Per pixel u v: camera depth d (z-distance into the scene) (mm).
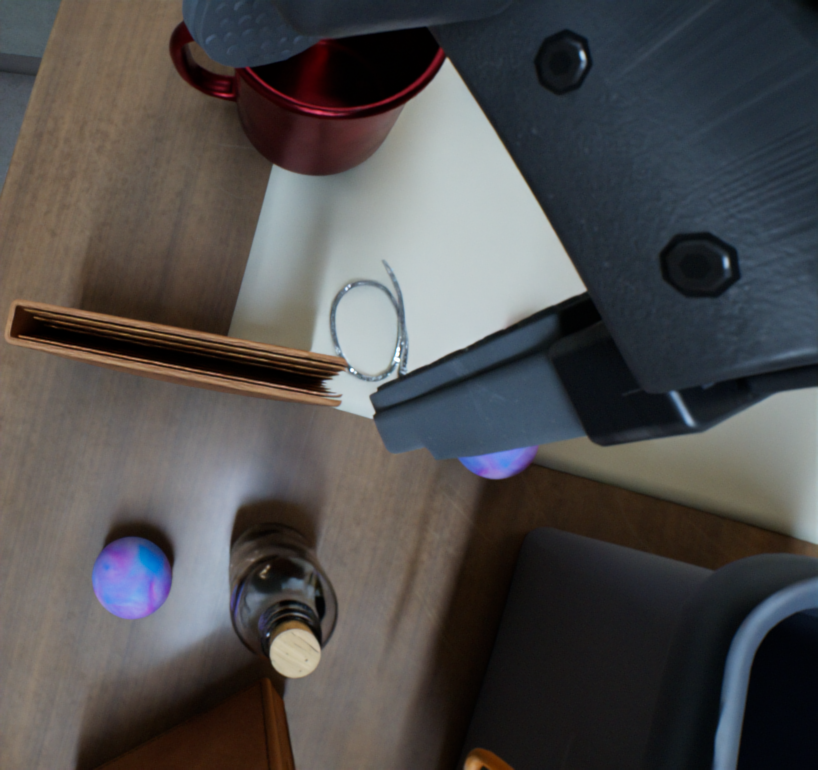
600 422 50
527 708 198
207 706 257
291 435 268
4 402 293
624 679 156
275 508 265
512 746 199
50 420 288
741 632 113
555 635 197
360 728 245
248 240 283
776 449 231
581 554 195
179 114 297
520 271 259
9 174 308
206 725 239
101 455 281
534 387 58
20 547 282
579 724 170
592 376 50
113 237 294
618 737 152
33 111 311
